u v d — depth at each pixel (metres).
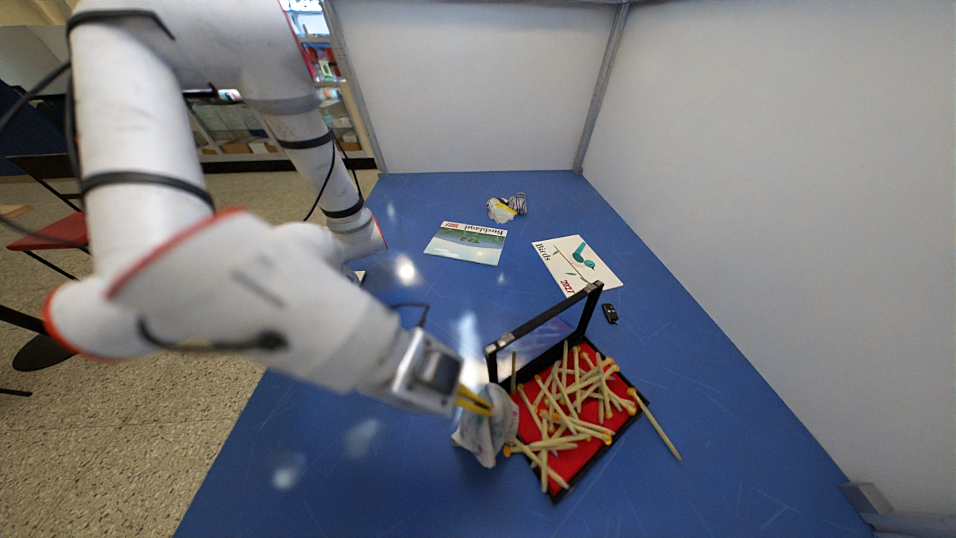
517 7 0.904
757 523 0.371
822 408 0.445
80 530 0.763
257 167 2.945
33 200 2.410
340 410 0.485
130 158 0.198
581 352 0.573
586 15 0.938
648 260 0.851
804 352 0.471
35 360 1.165
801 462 0.429
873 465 0.380
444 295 0.714
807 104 0.442
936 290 0.317
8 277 1.601
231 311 0.120
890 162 0.351
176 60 0.273
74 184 2.693
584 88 1.134
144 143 0.209
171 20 0.254
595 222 1.027
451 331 0.626
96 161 0.188
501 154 1.343
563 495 0.385
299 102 0.362
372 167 3.095
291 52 0.320
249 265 0.125
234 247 0.122
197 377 1.157
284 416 0.474
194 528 0.356
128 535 0.764
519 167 1.413
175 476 0.884
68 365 1.172
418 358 0.209
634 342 0.612
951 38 0.286
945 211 0.306
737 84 0.562
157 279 0.104
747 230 0.566
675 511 0.383
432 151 1.292
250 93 0.332
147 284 0.102
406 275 0.771
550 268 0.801
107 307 0.159
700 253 0.694
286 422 0.467
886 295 0.363
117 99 0.211
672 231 0.790
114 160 0.192
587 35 0.986
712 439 0.458
